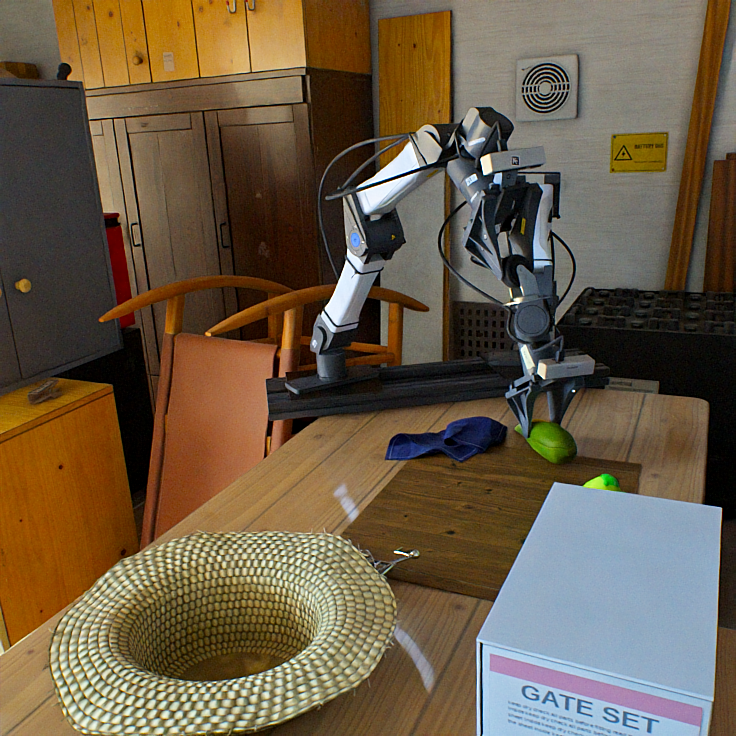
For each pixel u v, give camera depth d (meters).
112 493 1.988
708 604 0.532
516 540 1.025
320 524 1.100
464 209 3.214
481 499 1.144
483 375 1.598
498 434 1.354
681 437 1.330
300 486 1.224
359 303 1.458
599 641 0.501
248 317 1.599
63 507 1.835
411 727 0.714
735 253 2.773
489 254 1.075
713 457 2.408
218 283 2.058
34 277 1.976
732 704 1.166
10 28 3.991
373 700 0.751
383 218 1.376
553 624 0.521
